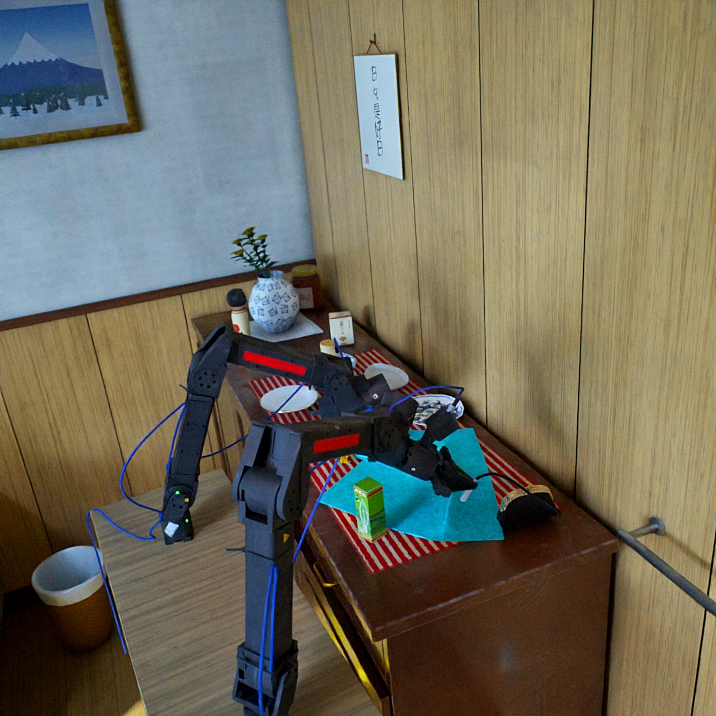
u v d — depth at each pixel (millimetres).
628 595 1295
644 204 1040
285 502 910
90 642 2428
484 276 1515
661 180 999
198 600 1298
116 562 1419
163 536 1481
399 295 1970
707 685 1151
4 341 2340
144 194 2341
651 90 980
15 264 2272
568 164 1178
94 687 2293
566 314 1276
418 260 1803
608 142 1080
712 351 984
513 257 1394
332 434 1014
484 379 1620
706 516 1067
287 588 970
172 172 2349
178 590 1327
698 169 936
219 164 2394
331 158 2227
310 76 2235
